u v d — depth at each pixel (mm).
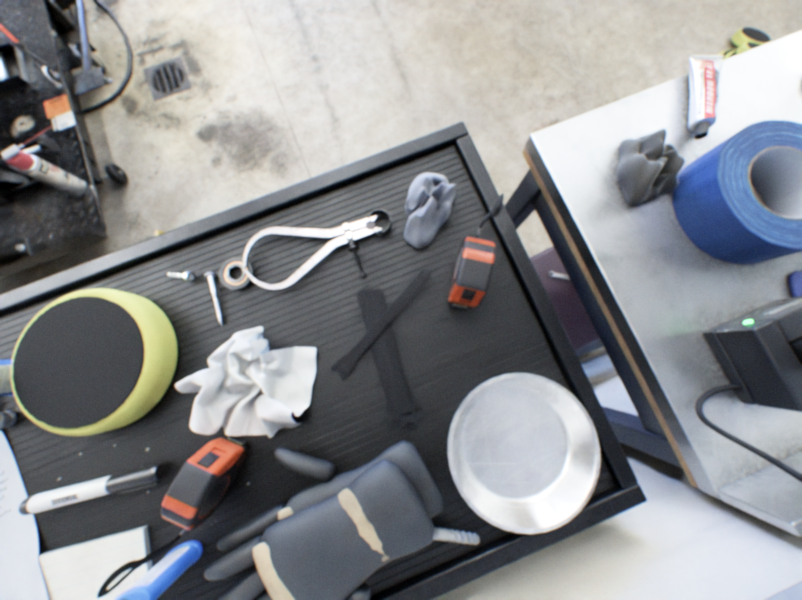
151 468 288
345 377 312
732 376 304
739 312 323
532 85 1336
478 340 319
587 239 336
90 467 303
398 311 310
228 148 1303
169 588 288
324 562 240
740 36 1303
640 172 317
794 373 263
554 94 1329
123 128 1321
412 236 322
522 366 315
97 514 297
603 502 288
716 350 309
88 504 298
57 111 1083
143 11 1408
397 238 336
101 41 1386
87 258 1236
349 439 306
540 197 407
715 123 355
